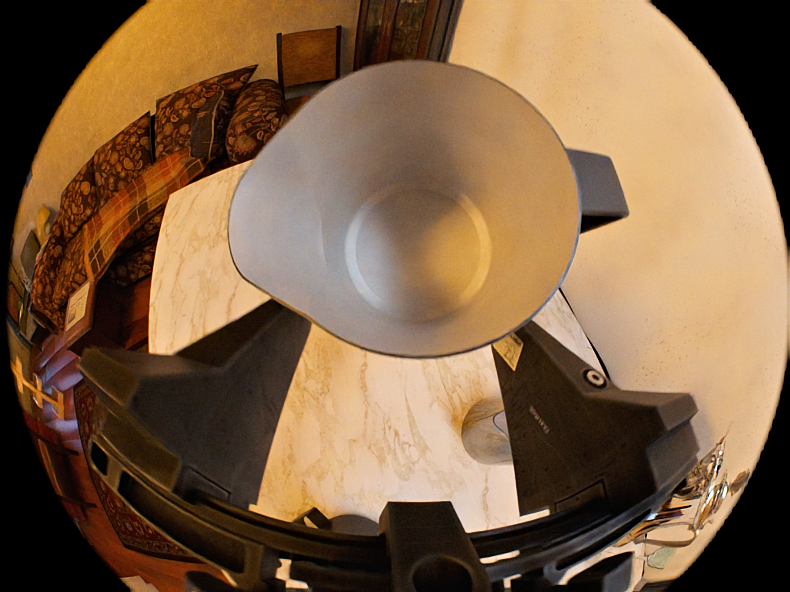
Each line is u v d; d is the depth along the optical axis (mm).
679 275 198
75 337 469
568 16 127
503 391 84
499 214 104
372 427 296
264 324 60
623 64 122
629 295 293
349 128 70
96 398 627
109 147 543
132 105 575
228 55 814
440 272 131
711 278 142
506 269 94
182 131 855
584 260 369
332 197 98
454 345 53
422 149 97
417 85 56
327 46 1048
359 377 324
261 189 61
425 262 132
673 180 159
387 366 335
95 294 609
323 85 1416
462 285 131
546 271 55
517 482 67
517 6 183
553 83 261
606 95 190
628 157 219
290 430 279
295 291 62
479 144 77
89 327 534
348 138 75
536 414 65
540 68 260
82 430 451
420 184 130
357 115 66
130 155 707
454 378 338
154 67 463
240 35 715
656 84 95
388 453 283
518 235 86
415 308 133
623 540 119
